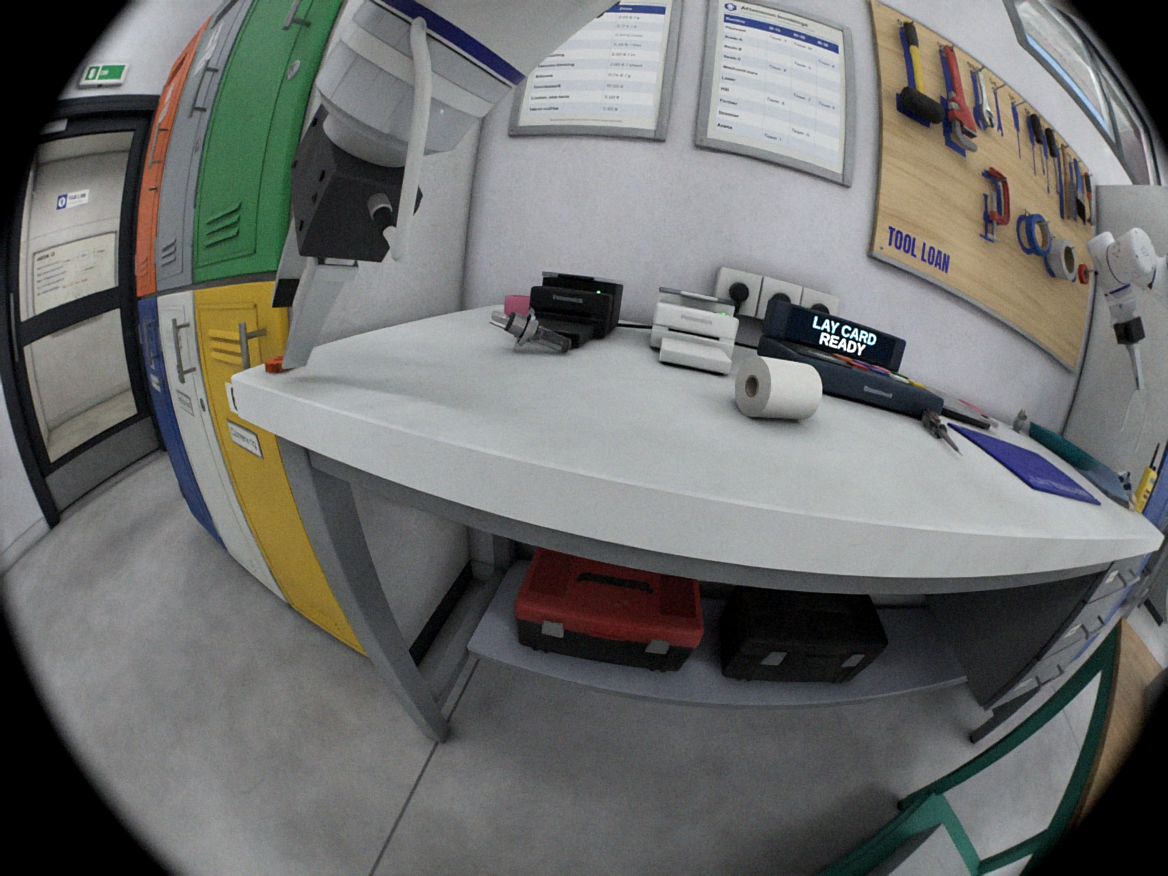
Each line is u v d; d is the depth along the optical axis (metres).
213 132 0.231
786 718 0.698
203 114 0.214
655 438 0.209
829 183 0.538
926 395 0.351
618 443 0.197
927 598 0.640
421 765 0.502
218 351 0.381
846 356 0.481
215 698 0.370
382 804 0.372
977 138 0.348
